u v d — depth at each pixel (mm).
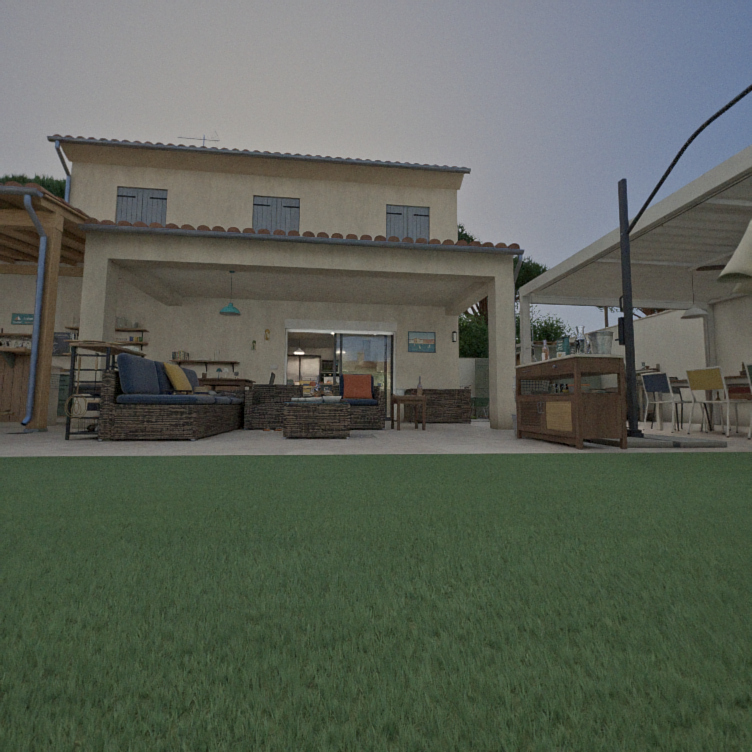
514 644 588
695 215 4543
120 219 8126
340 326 8393
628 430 3937
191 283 7199
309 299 8234
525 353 7597
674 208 4271
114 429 3603
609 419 3300
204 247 5588
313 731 444
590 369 3318
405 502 1456
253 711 469
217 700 476
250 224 8399
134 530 1115
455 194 9000
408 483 1814
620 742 434
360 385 5965
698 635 622
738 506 1431
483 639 616
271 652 587
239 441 3701
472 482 1825
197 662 563
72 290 7877
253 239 5477
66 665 540
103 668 535
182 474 1976
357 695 499
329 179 8659
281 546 994
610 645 599
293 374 12213
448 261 5994
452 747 418
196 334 8085
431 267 5955
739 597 768
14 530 1091
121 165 8189
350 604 707
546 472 2134
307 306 8397
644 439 3641
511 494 1614
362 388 5937
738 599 744
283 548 982
